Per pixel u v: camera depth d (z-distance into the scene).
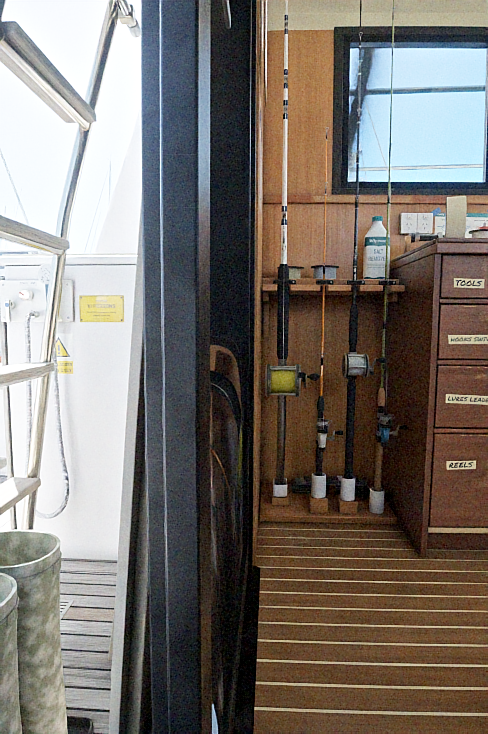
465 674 0.912
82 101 1.004
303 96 1.781
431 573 1.290
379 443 1.623
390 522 1.605
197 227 0.347
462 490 1.351
